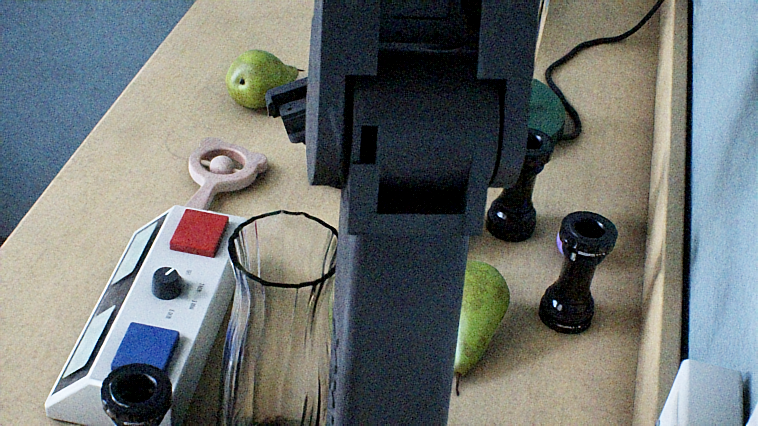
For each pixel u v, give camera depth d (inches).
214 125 42.20
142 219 37.50
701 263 32.46
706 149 36.22
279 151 41.29
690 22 48.03
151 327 30.36
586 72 48.01
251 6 49.69
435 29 17.90
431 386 19.50
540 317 35.47
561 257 38.08
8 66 72.67
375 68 16.91
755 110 29.43
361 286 18.48
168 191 38.82
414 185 17.92
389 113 17.13
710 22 41.76
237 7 49.50
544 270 37.46
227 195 38.96
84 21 69.05
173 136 41.39
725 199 30.95
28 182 78.66
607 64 48.74
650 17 49.88
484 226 39.00
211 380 32.19
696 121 39.86
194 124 42.12
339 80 16.89
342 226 19.16
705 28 42.80
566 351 34.53
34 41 70.92
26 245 35.91
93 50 70.25
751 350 23.89
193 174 38.86
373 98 17.11
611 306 36.36
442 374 19.43
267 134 42.07
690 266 34.25
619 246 38.85
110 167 39.56
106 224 37.12
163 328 30.37
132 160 40.01
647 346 32.91
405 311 18.78
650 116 45.74
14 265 35.12
